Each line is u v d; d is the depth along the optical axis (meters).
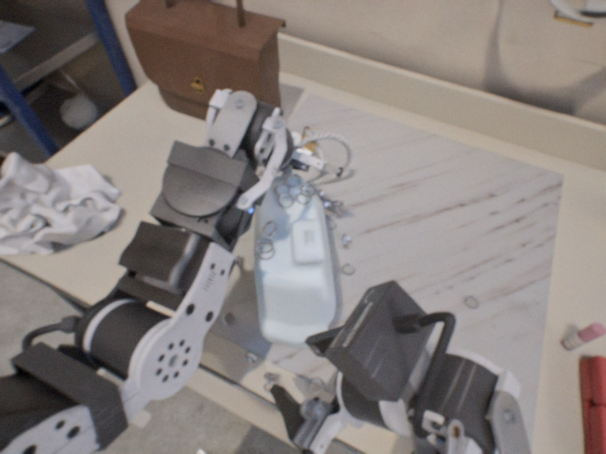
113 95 1.345
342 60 0.804
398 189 0.691
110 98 1.367
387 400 0.239
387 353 0.241
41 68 0.979
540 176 0.721
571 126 0.702
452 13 0.684
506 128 0.757
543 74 0.693
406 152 0.747
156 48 0.669
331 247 0.615
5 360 1.331
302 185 0.490
